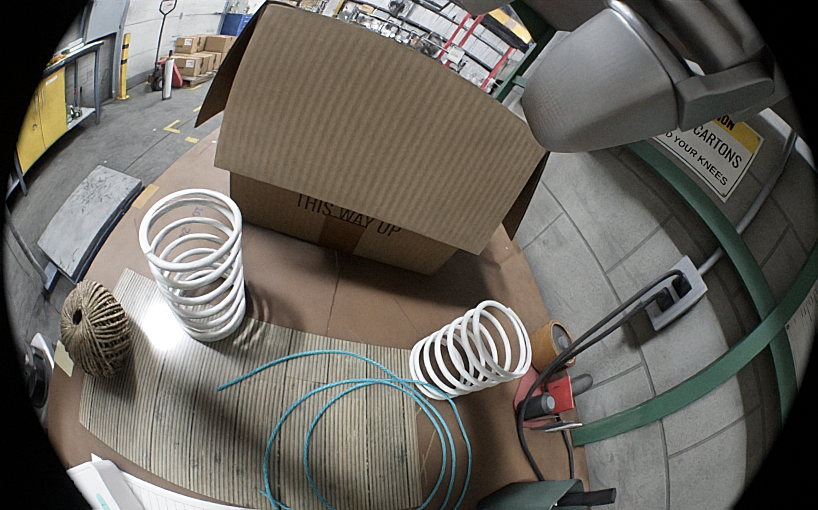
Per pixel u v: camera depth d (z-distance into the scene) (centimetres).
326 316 23.7
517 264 53.6
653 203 30.3
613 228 38.8
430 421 21.2
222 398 12.9
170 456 6.4
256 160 16.0
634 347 28.1
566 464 22.7
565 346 32.5
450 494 15.8
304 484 11.6
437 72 15.1
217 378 13.7
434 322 30.6
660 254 27.8
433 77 15.4
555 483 13.5
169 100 128.0
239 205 23.0
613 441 23.0
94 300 5.6
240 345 16.7
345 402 18.6
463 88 16.2
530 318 42.4
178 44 122.1
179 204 11.9
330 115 15.6
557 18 46.0
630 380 26.3
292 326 21.0
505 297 42.4
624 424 19.9
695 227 21.1
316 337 21.4
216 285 18.7
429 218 22.5
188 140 120.3
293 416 15.4
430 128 17.8
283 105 14.2
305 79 13.5
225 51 184.6
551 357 30.9
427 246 30.7
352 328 24.4
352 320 25.0
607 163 41.8
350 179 19.0
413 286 32.8
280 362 17.9
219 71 11.9
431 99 16.4
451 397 22.4
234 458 10.1
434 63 14.7
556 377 34.7
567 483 12.3
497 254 51.3
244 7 217.9
